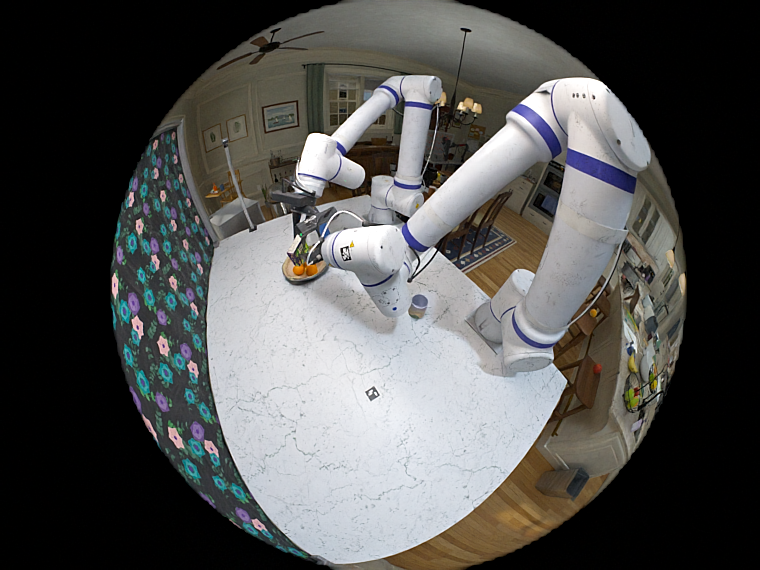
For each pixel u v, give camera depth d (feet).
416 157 2.546
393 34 3.349
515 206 12.982
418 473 1.283
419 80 1.610
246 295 2.355
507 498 2.335
